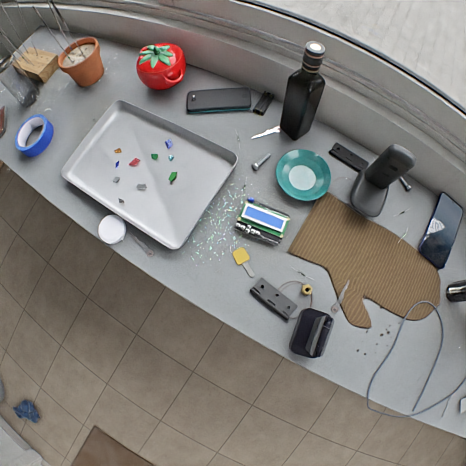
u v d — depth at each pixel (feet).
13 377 4.123
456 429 1.404
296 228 1.773
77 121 1.999
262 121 1.946
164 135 1.933
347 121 1.867
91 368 4.211
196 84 2.035
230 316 1.664
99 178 1.874
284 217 1.738
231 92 1.952
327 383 4.113
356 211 1.790
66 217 4.806
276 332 1.638
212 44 1.850
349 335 1.620
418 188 1.821
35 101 2.083
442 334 1.583
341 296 1.660
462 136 1.420
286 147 1.897
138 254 1.755
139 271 4.571
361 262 1.705
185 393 4.126
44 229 4.766
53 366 4.203
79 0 1.955
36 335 4.326
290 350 1.612
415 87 1.377
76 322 4.388
